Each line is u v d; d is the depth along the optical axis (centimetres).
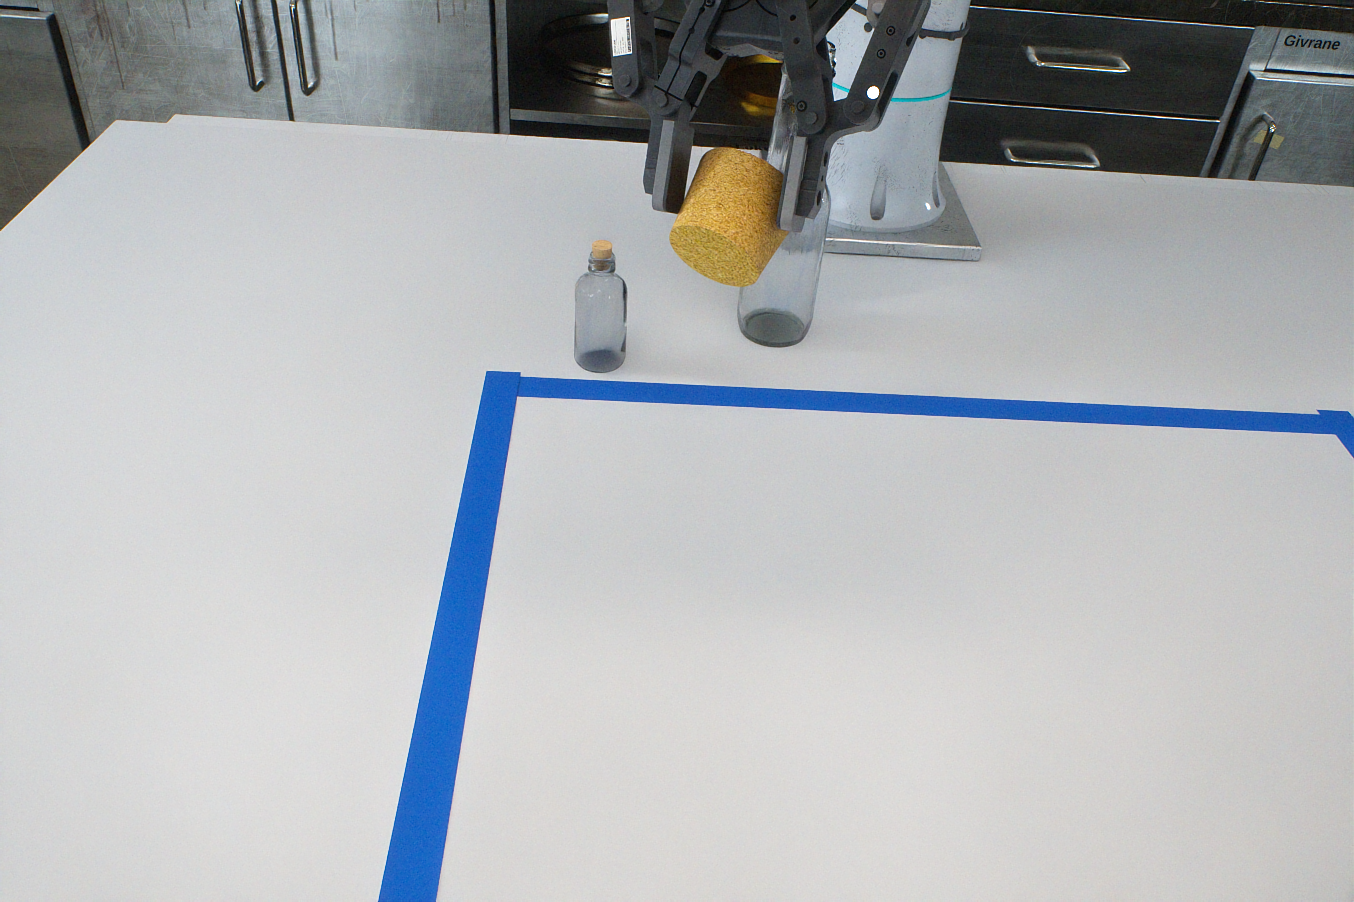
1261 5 164.0
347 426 78.3
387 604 65.3
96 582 65.1
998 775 58.6
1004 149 179.7
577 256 100.1
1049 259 105.9
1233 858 55.6
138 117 180.0
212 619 63.4
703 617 66.1
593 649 63.6
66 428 76.1
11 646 60.9
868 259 103.4
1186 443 83.5
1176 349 94.3
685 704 60.9
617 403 82.7
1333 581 72.4
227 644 62.1
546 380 84.4
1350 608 70.5
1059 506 76.6
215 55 173.5
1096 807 57.4
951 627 66.8
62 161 185.3
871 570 70.3
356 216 103.4
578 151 118.4
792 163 45.6
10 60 175.1
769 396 84.7
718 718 60.3
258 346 85.5
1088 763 59.6
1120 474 79.9
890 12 43.5
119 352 83.6
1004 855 54.8
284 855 52.3
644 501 74.1
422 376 83.8
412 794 55.3
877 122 46.0
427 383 83.1
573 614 65.6
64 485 71.5
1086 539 74.1
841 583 69.2
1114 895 53.5
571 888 51.9
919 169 103.6
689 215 47.2
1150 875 54.5
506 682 61.3
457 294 93.5
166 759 56.0
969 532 73.8
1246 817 57.5
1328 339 97.4
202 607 64.1
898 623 66.8
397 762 56.7
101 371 81.5
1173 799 58.1
